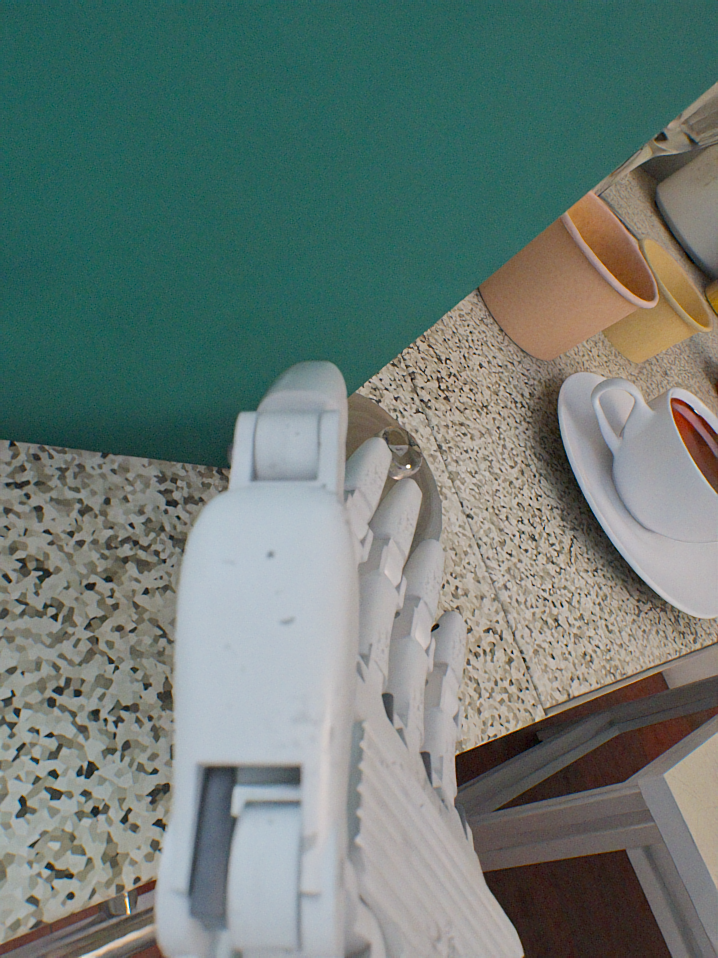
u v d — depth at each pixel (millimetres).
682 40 136
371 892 95
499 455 370
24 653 175
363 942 94
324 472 94
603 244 476
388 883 99
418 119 137
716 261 909
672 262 592
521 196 162
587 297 414
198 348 182
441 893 115
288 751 70
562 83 137
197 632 74
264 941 69
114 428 205
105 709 180
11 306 154
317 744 71
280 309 176
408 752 145
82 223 139
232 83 121
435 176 150
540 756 1338
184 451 226
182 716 73
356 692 129
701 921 656
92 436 206
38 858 156
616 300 413
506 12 122
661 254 588
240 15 111
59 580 189
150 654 195
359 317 187
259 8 111
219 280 162
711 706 1409
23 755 164
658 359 630
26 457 199
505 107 139
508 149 149
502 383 411
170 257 152
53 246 142
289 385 110
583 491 372
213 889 67
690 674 2174
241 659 73
